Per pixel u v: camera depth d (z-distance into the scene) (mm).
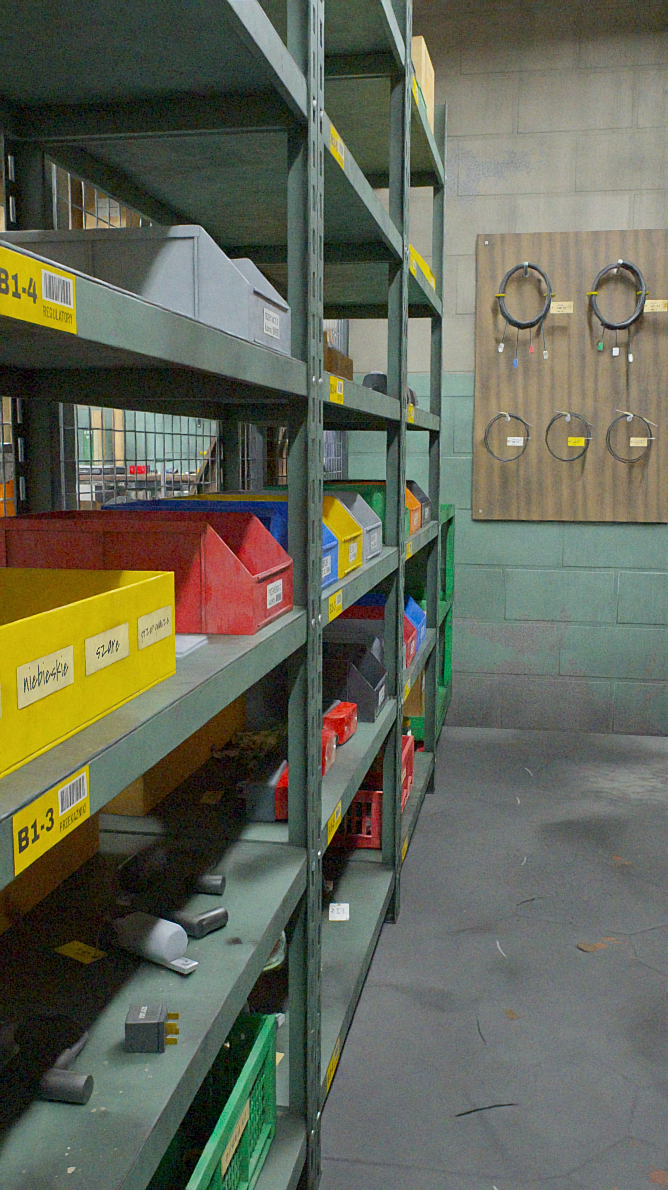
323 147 1317
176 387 1333
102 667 769
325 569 1512
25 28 1075
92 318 660
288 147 1282
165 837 1428
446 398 3839
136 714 785
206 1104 1410
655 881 2549
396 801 2276
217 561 1125
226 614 1131
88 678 746
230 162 1566
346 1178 1497
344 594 1582
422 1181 1492
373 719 2045
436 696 3179
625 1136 1593
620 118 3611
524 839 2823
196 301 1079
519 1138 1587
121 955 1091
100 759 693
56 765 656
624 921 2329
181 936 1065
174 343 810
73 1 1010
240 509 1419
